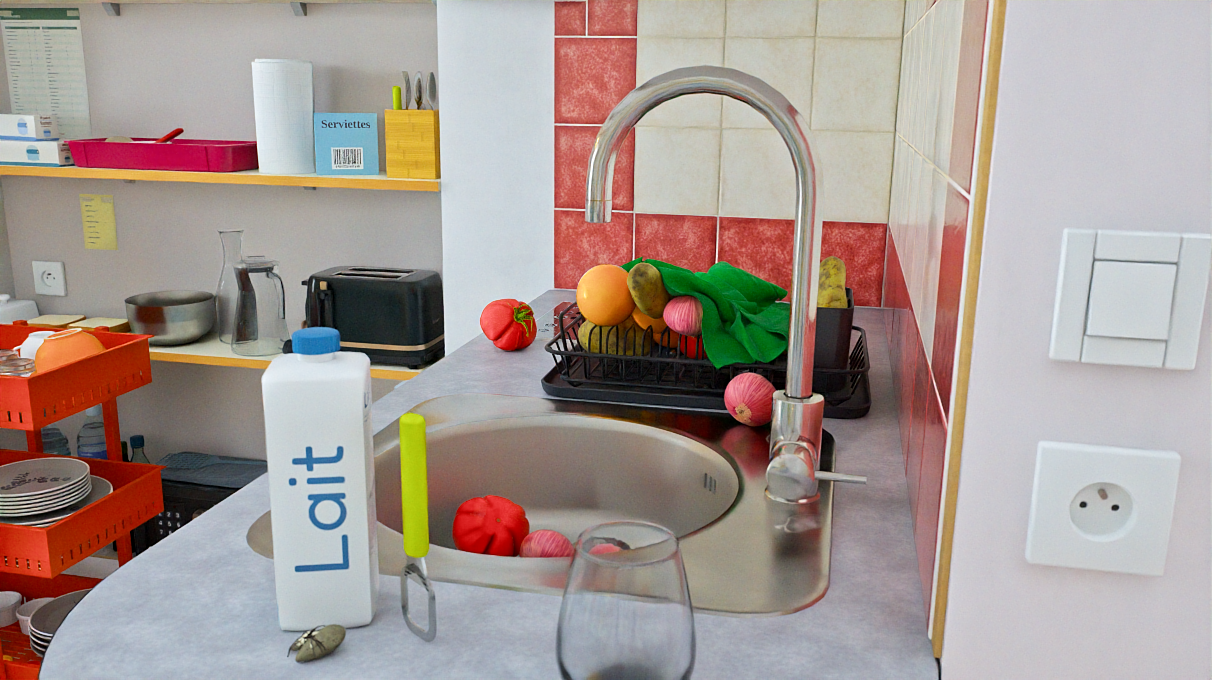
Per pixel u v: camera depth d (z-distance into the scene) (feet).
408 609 2.462
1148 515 2.116
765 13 5.964
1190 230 2.011
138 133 7.727
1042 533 2.173
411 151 6.761
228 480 7.608
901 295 4.351
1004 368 2.148
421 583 2.381
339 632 2.342
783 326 4.230
